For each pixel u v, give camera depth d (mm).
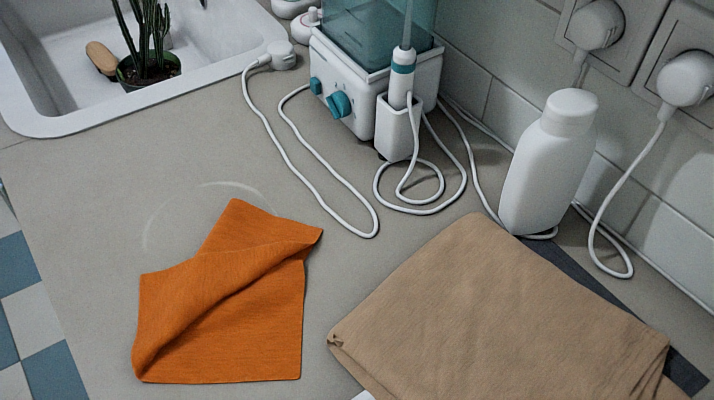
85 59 948
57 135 644
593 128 488
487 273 520
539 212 538
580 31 470
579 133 473
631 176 531
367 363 456
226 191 600
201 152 637
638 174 523
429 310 490
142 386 462
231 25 850
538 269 519
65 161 623
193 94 702
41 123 656
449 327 480
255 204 589
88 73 924
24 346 1406
